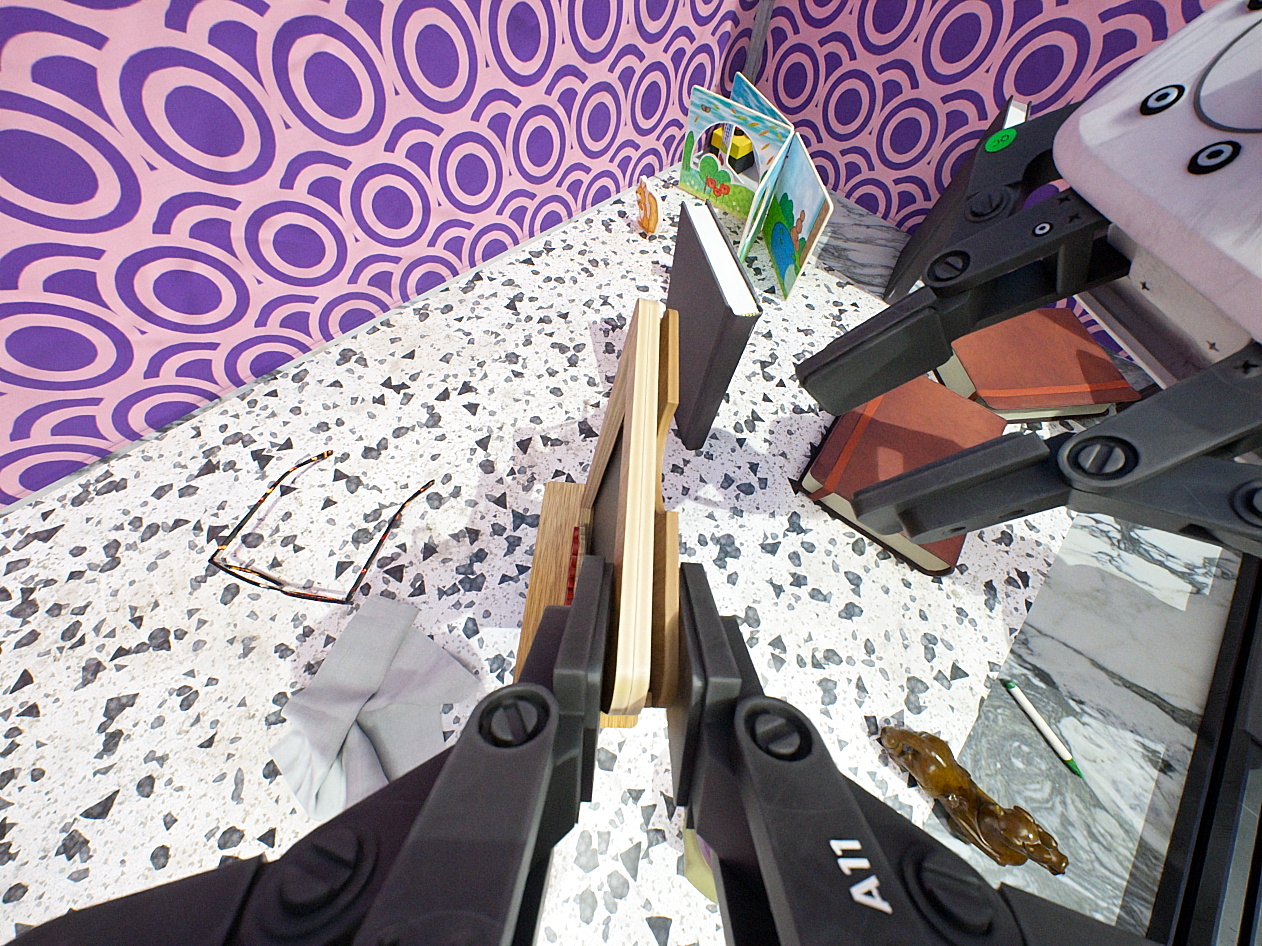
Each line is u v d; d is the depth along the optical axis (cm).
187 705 35.9
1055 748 39.1
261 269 44.2
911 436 49.1
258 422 48.4
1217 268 7.1
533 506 46.3
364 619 38.3
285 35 34.8
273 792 33.8
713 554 45.4
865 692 40.4
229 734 35.2
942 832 35.9
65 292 35.5
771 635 42.1
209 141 35.7
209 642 38.2
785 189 62.0
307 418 49.1
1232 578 48.8
